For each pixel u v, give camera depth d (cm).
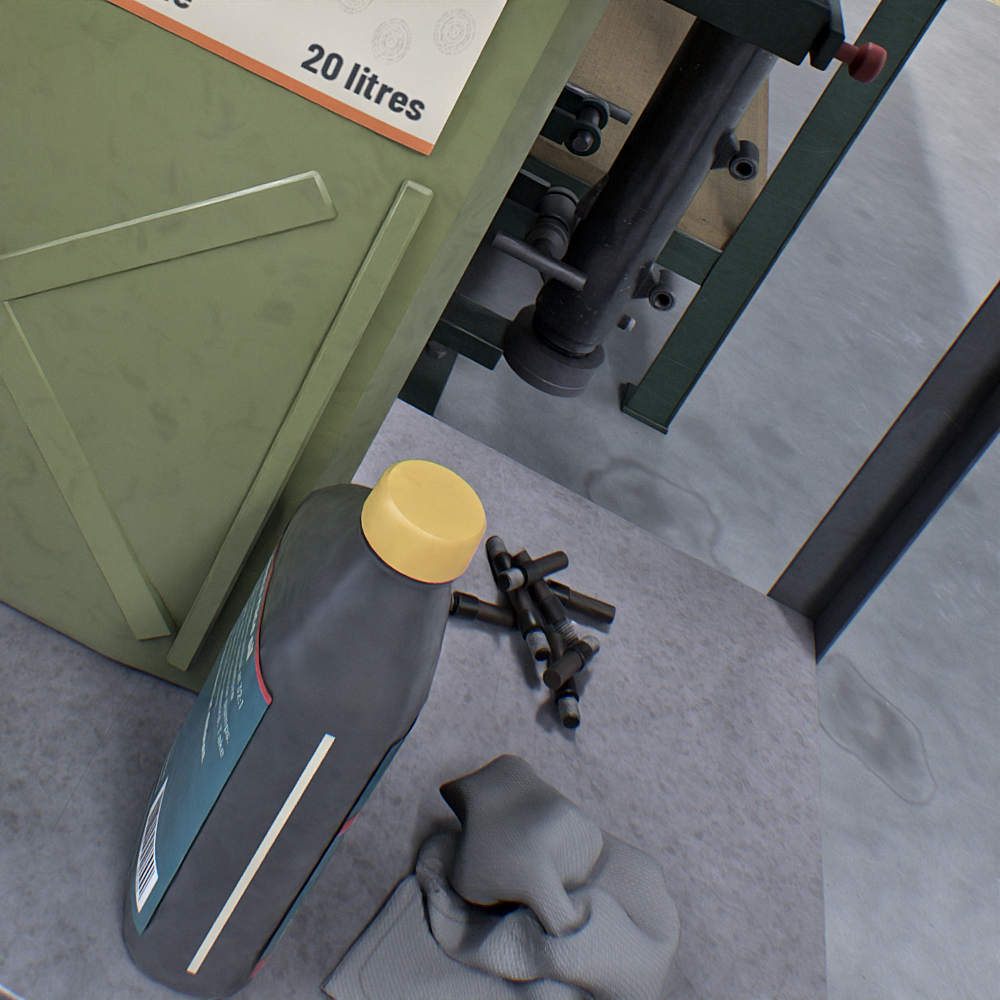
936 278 197.4
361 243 52.5
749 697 77.1
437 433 86.8
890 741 111.1
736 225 131.7
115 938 52.7
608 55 159.1
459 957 56.0
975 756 113.4
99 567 60.7
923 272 197.5
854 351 167.9
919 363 171.8
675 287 95.0
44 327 57.1
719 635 80.6
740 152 90.2
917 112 264.3
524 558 76.6
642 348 149.3
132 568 60.1
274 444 56.2
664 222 91.7
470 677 70.6
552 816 57.5
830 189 211.7
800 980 62.6
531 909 57.0
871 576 80.7
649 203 90.9
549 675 69.7
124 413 57.6
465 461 85.5
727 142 90.2
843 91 121.5
